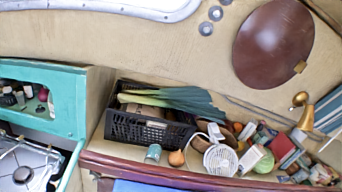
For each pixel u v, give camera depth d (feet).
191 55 1.167
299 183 1.972
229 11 0.834
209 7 0.855
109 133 2.053
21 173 1.395
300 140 2.364
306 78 0.954
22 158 1.601
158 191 1.678
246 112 2.898
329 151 2.258
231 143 2.335
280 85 1.066
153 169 1.614
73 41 1.220
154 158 1.781
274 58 0.919
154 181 1.686
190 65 1.234
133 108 2.375
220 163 1.882
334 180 1.889
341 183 1.805
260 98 1.281
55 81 1.398
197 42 1.075
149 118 1.831
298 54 0.817
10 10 0.999
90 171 1.736
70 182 1.498
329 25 0.592
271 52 0.895
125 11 0.977
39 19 1.071
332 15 0.531
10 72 1.375
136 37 1.136
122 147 2.079
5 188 1.255
